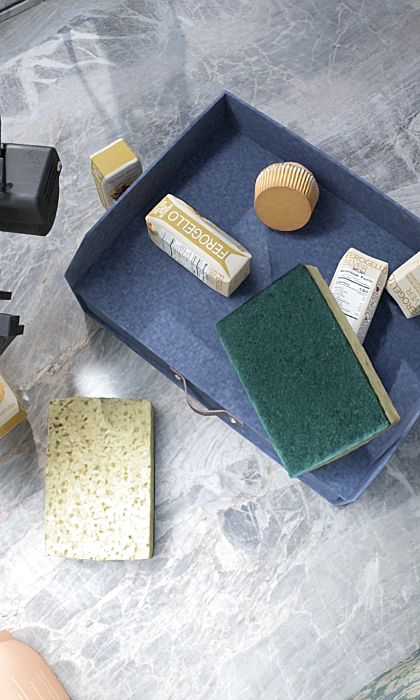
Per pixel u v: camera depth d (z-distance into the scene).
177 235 0.593
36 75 0.785
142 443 0.622
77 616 0.606
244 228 0.646
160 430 0.660
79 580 0.617
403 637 0.602
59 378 0.674
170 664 0.594
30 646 0.596
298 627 0.606
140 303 0.623
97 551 0.593
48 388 0.671
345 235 0.645
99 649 0.597
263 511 0.638
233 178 0.662
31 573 0.617
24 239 0.718
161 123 0.762
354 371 0.521
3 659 0.509
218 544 0.629
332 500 0.637
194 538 0.630
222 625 0.606
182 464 0.651
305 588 0.617
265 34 0.805
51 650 0.596
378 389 0.527
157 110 0.768
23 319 0.692
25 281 0.704
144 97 0.773
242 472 0.649
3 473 0.645
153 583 0.617
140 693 0.585
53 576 0.617
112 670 0.592
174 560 0.624
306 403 0.543
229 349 0.583
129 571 0.620
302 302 0.544
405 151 0.756
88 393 0.670
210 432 0.660
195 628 0.605
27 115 0.766
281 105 0.771
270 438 0.563
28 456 0.651
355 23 0.814
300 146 0.626
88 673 0.590
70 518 0.601
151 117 0.765
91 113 0.766
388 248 0.642
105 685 0.587
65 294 0.700
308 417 0.543
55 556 0.623
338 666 0.594
